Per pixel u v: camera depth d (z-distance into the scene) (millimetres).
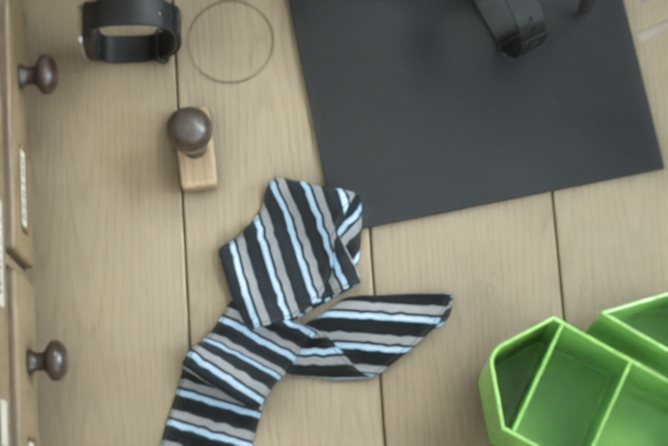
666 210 1264
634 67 1281
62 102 1287
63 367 1191
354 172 1268
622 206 1265
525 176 1266
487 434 1233
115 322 1253
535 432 1230
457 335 1248
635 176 1269
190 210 1269
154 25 1212
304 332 1232
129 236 1266
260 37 1295
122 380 1245
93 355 1249
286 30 1296
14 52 1228
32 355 1195
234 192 1271
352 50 1287
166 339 1250
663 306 1237
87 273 1261
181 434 1234
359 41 1288
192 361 1221
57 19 1300
